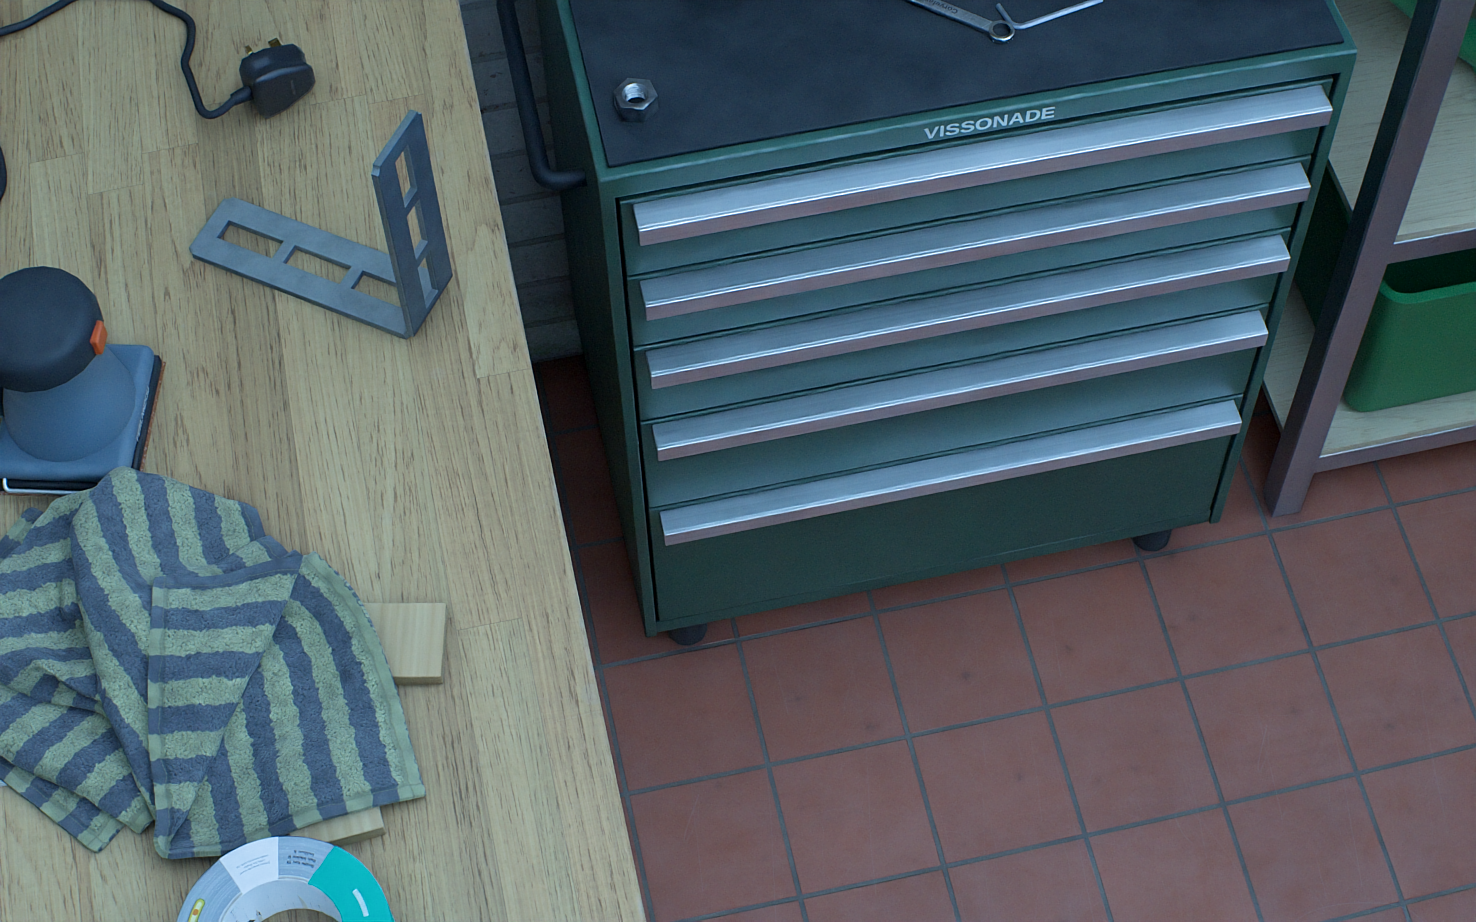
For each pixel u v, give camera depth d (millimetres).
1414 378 2459
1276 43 1844
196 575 1533
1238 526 2578
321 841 1412
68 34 1829
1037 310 2019
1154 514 2435
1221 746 2439
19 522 1588
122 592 1500
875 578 2429
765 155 1806
